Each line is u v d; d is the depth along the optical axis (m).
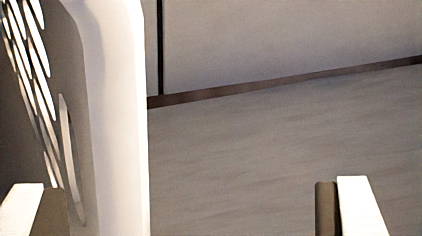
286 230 0.715
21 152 0.650
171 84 0.759
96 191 0.445
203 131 0.756
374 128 0.760
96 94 0.401
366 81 0.782
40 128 0.584
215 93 0.771
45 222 0.108
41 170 0.628
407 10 0.753
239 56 0.752
